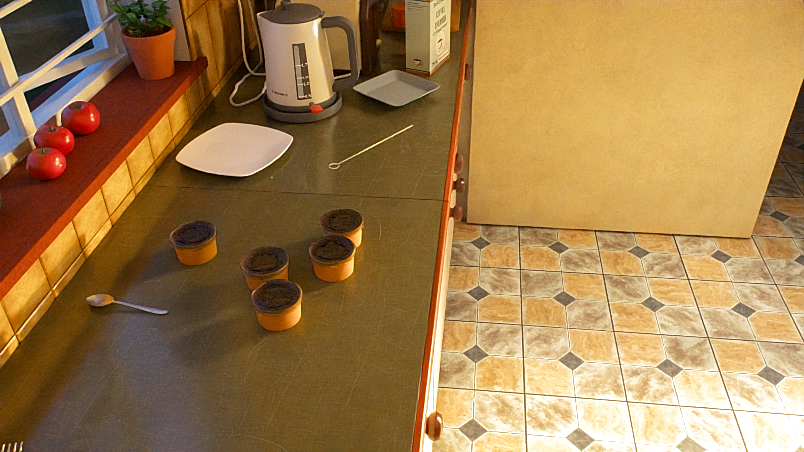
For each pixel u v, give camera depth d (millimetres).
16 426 902
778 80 2343
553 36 2344
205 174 1414
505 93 2480
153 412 917
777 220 2818
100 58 1513
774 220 2818
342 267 1117
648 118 2472
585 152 2576
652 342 2267
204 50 1644
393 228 1250
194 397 937
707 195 2620
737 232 2696
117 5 1434
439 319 1868
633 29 2301
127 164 1315
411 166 1429
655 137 2510
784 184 3038
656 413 2032
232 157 1454
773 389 2099
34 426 901
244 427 895
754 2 2210
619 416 2025
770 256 2627
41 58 4421
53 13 5144
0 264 981
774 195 2968
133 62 1586
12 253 1002
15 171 1192
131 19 1435
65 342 1026
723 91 2386
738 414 2025
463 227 2810
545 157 2606
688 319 2353
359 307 1079
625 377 2146
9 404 932
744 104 2403
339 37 1748
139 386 954
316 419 904
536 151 2596
